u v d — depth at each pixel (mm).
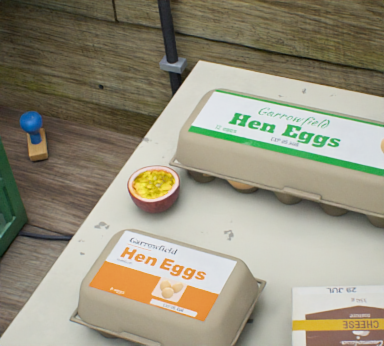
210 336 883
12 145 1507
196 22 1326
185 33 1347
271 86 1214
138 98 1477
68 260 1047
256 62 1337
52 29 1466
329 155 1015
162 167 1084
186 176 1118
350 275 992
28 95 1596
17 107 1626
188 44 1370
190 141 1061
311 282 991
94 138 1498
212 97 1101
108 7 1378
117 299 912
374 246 1015
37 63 1526
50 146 1496
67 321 990
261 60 1331
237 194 1089
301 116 1062
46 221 1384
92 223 1082
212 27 1320
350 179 994
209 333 881
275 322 961
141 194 1061
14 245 1358
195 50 1371
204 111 1085
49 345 971
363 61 1248
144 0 1342
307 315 909
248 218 1062
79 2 1396
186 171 1124
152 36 1389
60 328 984
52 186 1433
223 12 1296
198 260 933
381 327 891
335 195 1011
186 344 895
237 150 1040
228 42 1325
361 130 1036
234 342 908
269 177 1037
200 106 1093
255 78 1229
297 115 1064
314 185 1017
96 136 1501
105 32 1424
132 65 1440
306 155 1018
